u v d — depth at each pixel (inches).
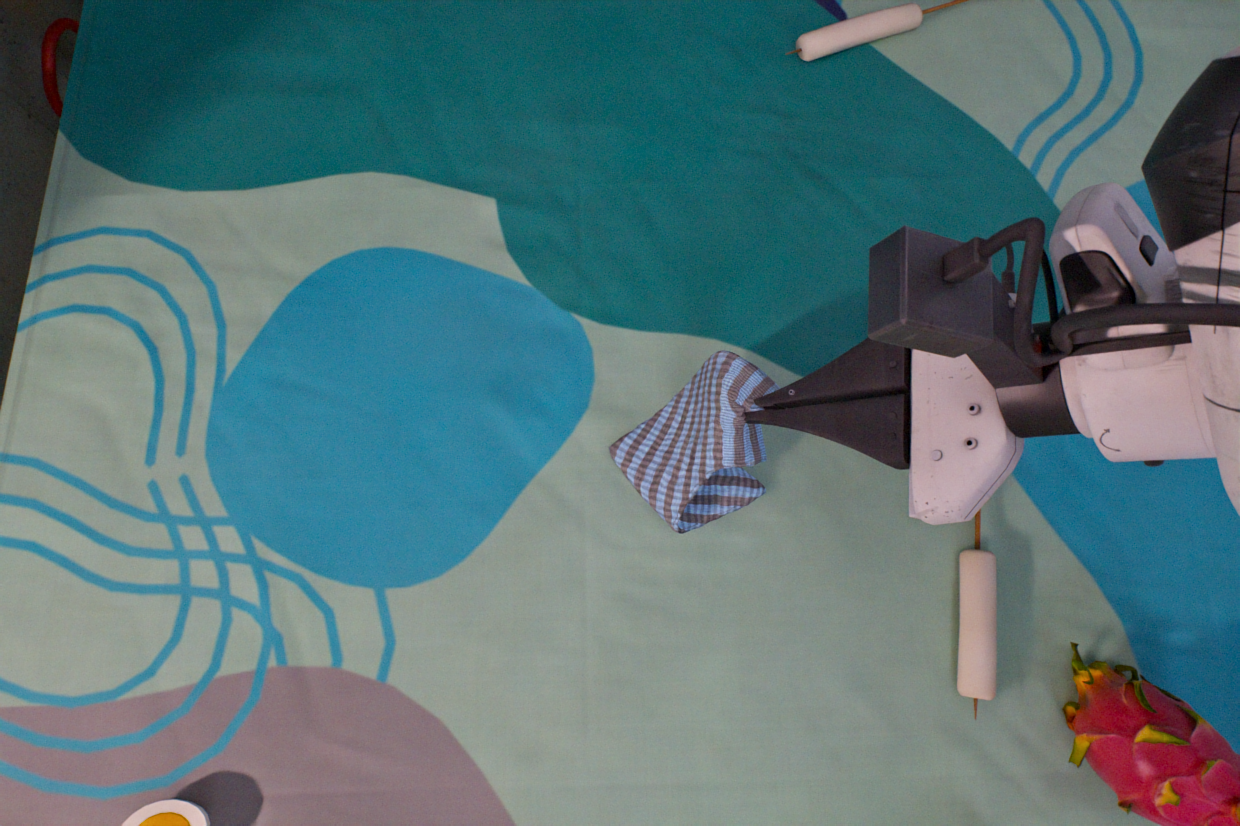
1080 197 13.92
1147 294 12.81
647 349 24.40
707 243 25.46
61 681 21.56
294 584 22.33
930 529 22.83
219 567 22.46
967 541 22.73
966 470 15.67
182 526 22.79
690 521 22.67
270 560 22.52
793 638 21.95
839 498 23.08
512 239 25.48
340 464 23.34
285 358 24.29
